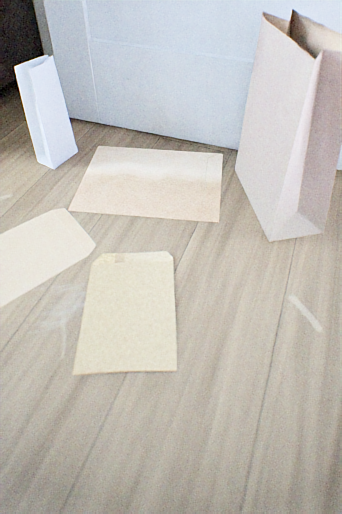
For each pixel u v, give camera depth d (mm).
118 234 803
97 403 559
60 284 712
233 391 571
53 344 626
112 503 474
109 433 531
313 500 476
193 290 701
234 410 552
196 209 855
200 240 790
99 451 515
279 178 721
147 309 666
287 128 679
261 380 583
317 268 737
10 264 744
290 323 652
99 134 1082
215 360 606
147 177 938
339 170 960
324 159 712
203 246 778
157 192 897
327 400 562
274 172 739
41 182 928
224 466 502
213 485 487
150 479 492
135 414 549
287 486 486
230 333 639
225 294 695
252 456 510
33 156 1006
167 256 755
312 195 756
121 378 586
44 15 1165
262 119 773
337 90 640
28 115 917
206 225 821
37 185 920
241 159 909
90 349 617
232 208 860
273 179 746
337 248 774
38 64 895
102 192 898
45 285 710
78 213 849
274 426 537
